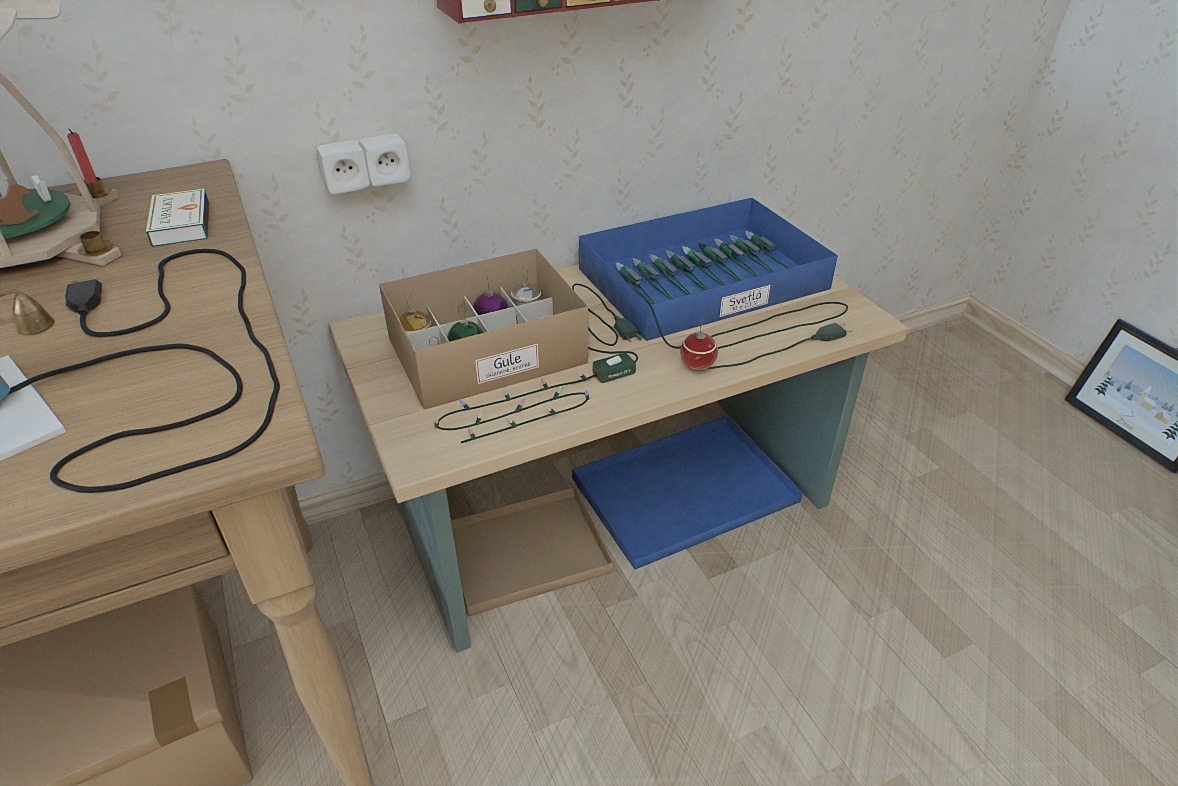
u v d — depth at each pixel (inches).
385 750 49.15
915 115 68.19
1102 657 54.41
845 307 56.10
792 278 55.52
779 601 57.93
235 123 45.26
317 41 44.73
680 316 52.82
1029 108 74.08
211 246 37.40
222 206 40.73
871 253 75.86
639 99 55.70
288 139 47.00
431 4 46.26
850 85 63.24
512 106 51.91
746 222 64.86
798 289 56.45
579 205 58.46
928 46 64.50
